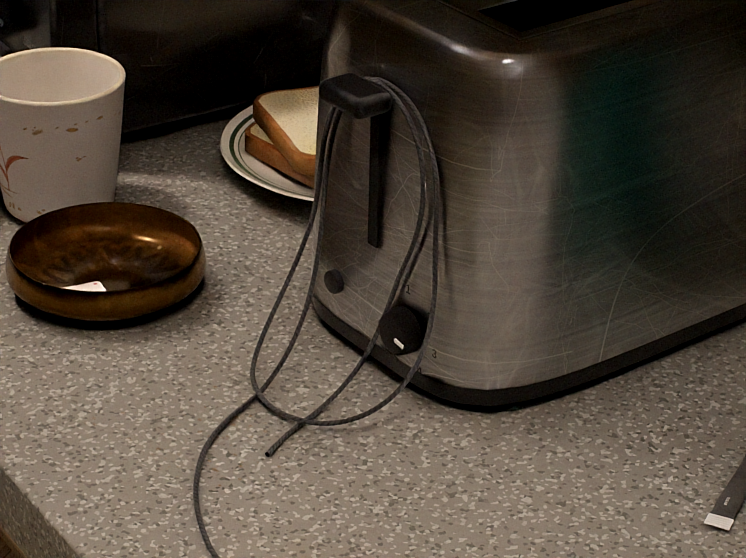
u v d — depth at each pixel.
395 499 0.964
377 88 0.979
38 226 1.153
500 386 1.020
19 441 1.000
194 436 1.007
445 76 0.961
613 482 0.980
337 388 1.049
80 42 1.236
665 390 1.054
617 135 0.986
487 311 0.999
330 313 1.084
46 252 1.155
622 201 1.006
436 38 0.969
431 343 1.019
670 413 1.035
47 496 0.960
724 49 1.013
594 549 0.933
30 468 0.980
